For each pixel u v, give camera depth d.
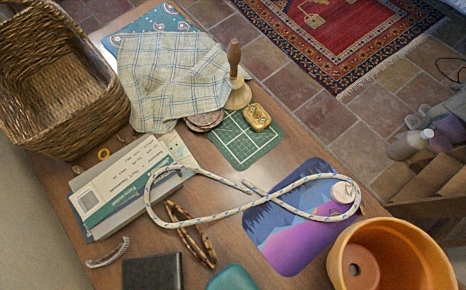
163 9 0.682
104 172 0.487
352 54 1.528
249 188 0.497
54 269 0.423
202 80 0.579
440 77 1.449
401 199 0.990
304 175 0.499
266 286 0.433
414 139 1.120
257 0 1.733
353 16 1.640
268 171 0.508
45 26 0.566
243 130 0.541
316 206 0.476
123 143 0.541
